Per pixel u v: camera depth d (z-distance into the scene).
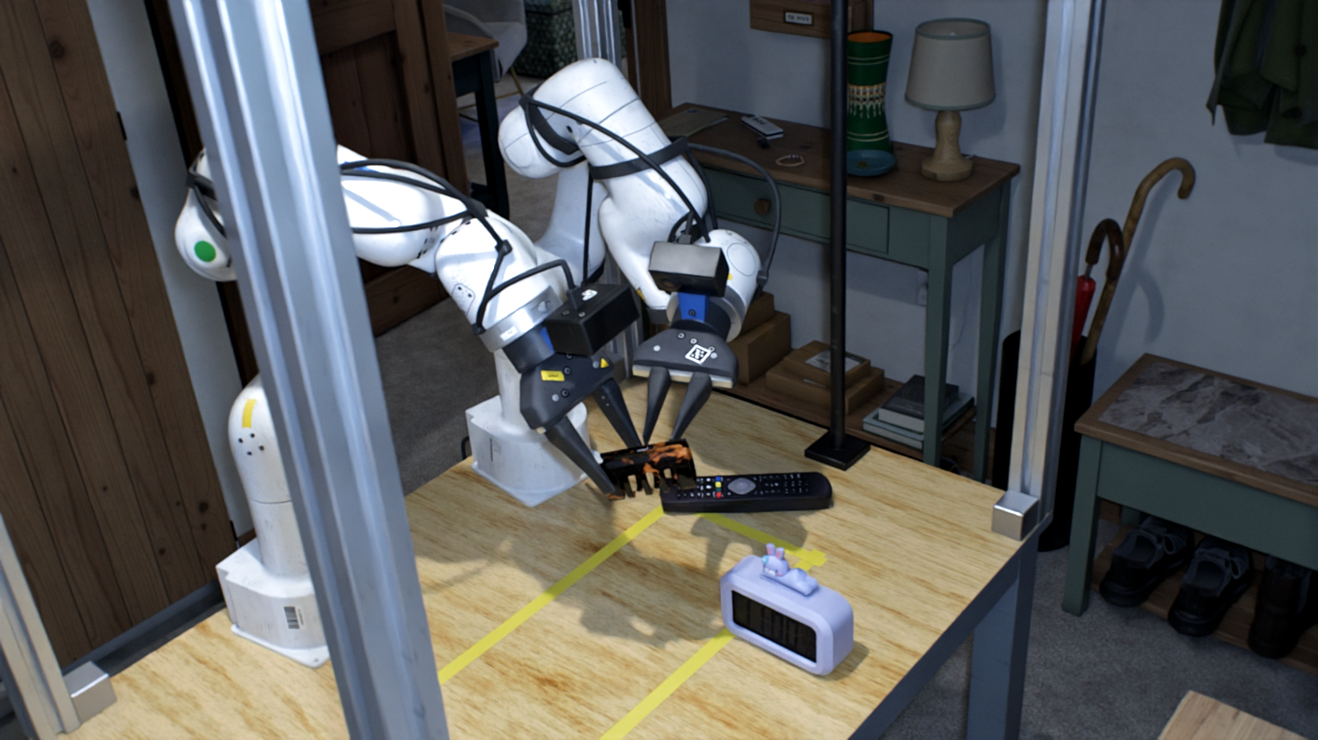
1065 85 1.193
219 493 2.726
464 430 3.391
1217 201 2.417
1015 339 2.714
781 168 2.699
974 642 1.522
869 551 1.392
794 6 2.777
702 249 1.168
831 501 1.480
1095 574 2.599
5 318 2.272
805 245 3.130
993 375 2.866
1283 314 2.423
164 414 2.572
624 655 1.271
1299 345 2.427
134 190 2.393
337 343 0.586
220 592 2.842
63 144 2.267
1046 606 2.617
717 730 1.173
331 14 3.468
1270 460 2.222
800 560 1.387
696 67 3.126
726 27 3.015
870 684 1.212
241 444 1.208
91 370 2.425
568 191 1.482
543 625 1.320
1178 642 2.498
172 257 2.490
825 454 1.546
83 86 2.267
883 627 1.282
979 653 1.525
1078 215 1.257
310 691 1.255
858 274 3.058
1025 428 1.372
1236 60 2.105
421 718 0.693
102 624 2.593
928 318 2.596
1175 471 2.303
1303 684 2.377
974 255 2.822
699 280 1.166
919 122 2.775
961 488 1.486
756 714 1.187
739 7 2.967
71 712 1.220
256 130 0.514
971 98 2.452
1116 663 2.458
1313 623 2.411
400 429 3.418
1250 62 2.102
